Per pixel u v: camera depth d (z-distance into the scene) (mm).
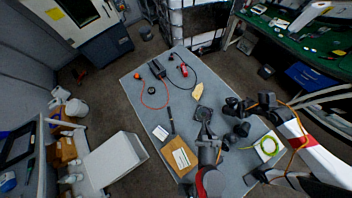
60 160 1169
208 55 1986
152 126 790
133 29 2632
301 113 1360
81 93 1980
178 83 912
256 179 558
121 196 1221
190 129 752
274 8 1311
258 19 1217
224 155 658
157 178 1282
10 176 726
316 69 928
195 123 765
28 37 1675
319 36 993
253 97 1562
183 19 1229
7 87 1313
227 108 653
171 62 1014
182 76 936
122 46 1994
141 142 1489
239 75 1743
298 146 295
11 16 1470
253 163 612
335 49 906
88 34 1400
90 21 1286
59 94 1785
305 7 1096
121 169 998
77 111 1558
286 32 1077
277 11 1270
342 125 1076
